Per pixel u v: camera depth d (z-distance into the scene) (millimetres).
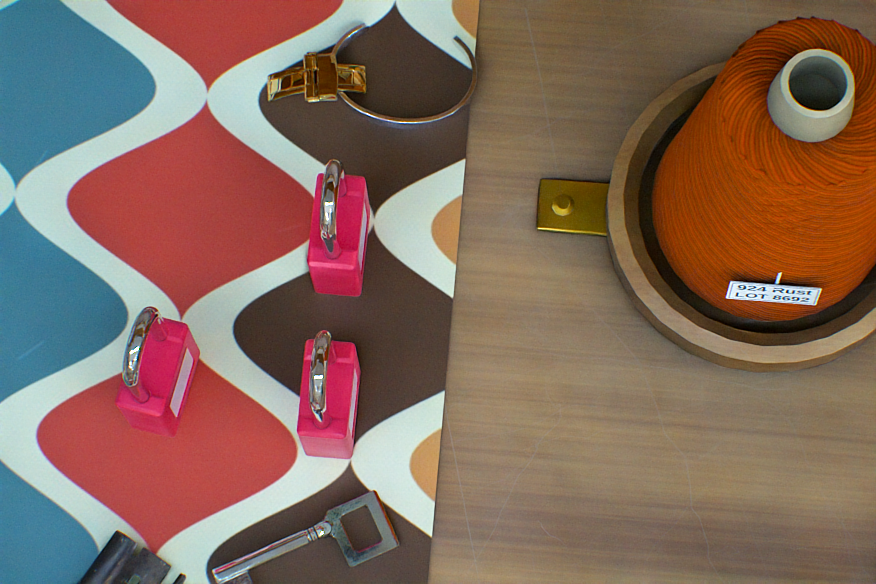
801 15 1050
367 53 1048
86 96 1045
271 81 1042
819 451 1004
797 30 883
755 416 1008
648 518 998
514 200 1032
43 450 1007
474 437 1007
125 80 1046
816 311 992
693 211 944
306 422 963
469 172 1035
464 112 1040
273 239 1028
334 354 959
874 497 999
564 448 1006
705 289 986
